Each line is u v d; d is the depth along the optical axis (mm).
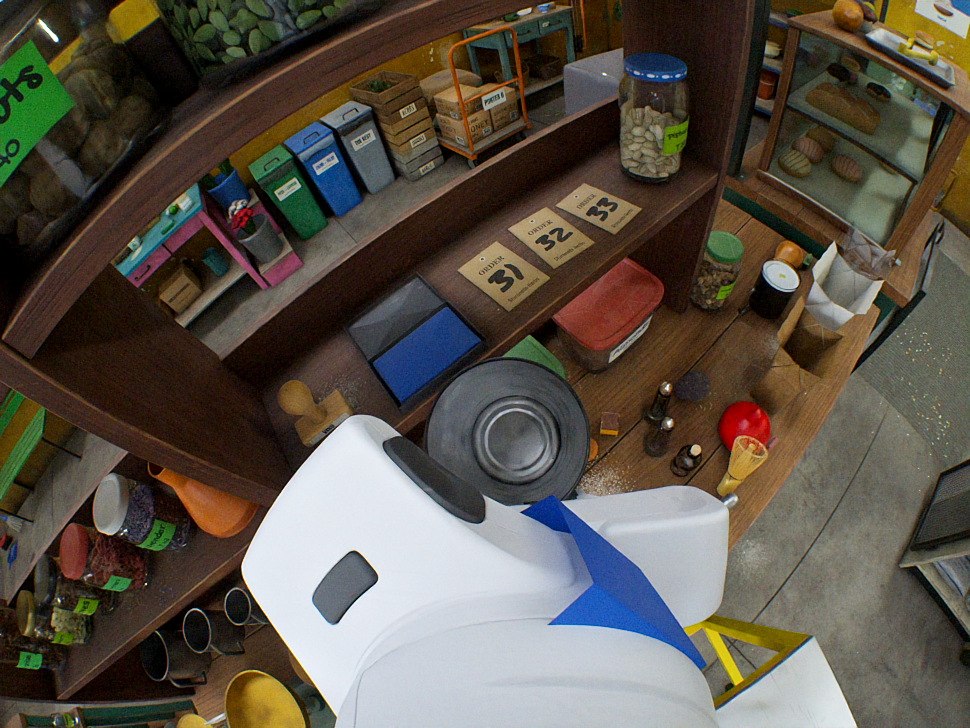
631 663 52
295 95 145
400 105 2220
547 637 57
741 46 303
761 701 397
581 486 642
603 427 652
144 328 260
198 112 145
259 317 2339
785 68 571
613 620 61
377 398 396
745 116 708
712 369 688
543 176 508
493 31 1806
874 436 1201
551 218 471
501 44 2317
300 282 2407
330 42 139
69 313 168
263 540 91
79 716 547
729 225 851
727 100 373
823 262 528
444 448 287
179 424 238
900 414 1192
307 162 2235
